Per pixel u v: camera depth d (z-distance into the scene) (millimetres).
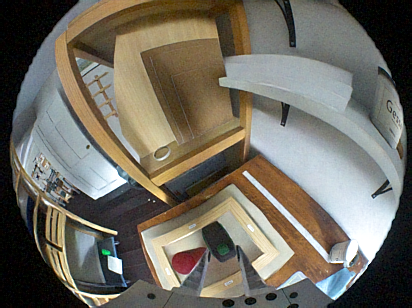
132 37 196
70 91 102
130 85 303
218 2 136
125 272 579
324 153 253
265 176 469
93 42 124
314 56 140
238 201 415
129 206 1342
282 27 148
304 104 111
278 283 140
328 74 62
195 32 284
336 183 223
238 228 337
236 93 528
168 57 295
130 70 271
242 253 112
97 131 198
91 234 728
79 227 617
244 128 514
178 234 338
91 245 612
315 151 287
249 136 566
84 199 1482
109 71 827
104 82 866
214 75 411
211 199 444
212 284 187
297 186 388
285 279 142
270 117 421
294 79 111
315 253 164
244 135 543
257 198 406
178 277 218
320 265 111
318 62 64
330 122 86
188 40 287
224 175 969
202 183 867
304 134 307
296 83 112
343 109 65
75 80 99
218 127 558
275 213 341
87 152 1046
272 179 449
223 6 171
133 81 301
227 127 544
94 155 1132
